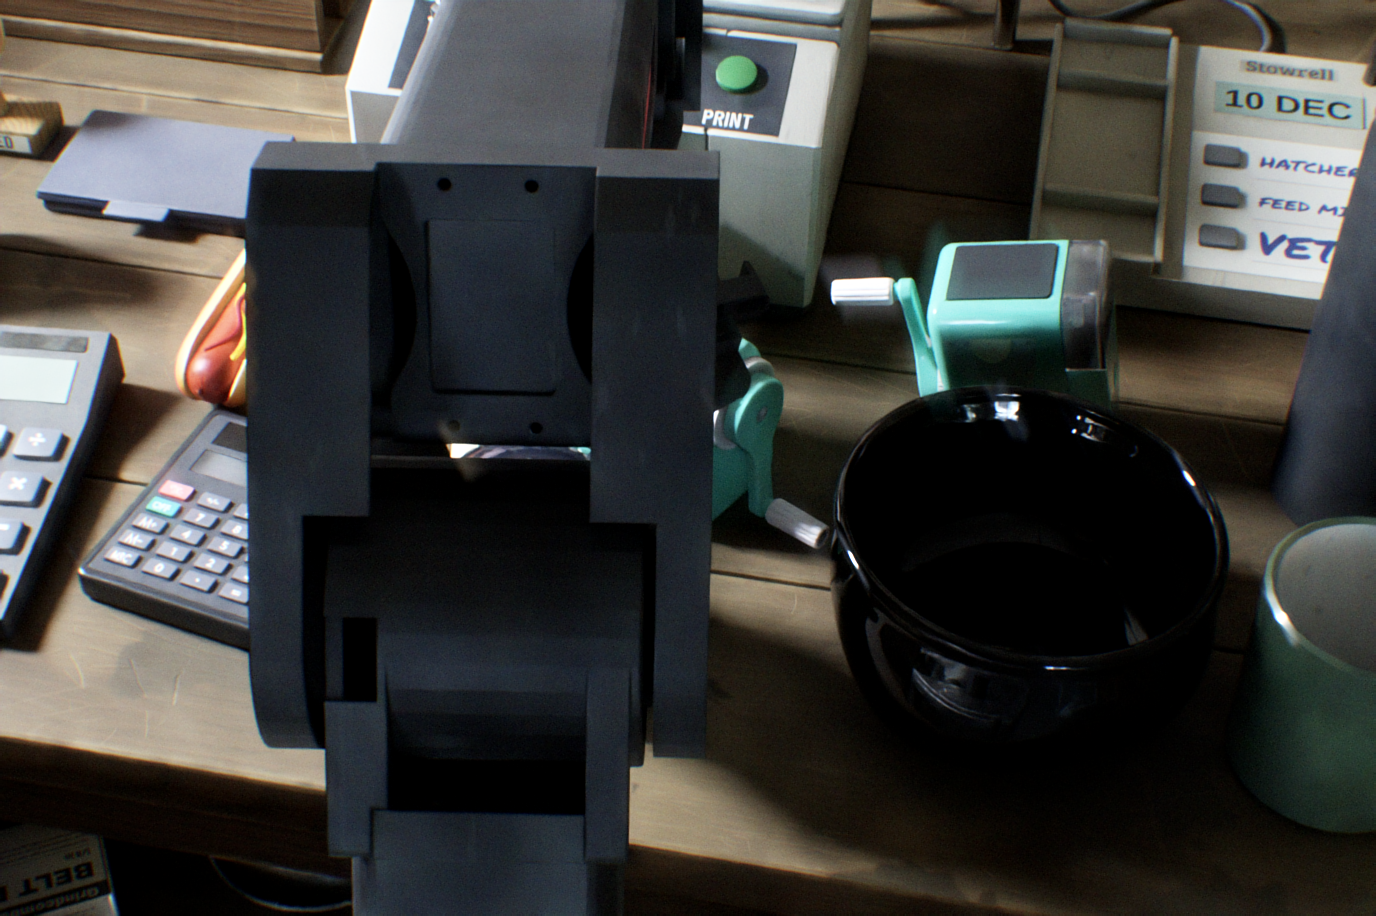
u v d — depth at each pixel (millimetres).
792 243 951
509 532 382
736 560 877
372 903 397
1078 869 764
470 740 388
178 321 987
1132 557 853
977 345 876
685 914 869
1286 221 1007
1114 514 857
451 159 377
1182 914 750
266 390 373
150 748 799
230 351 926
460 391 398
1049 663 726
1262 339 988
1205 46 1088
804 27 939
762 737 807
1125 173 1030
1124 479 833
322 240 368
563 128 406
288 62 1141
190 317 989
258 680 382
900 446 819
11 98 1091
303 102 1124
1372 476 848
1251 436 938
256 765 794
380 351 402
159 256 1024
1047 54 1170
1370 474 848
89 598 856
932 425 827
